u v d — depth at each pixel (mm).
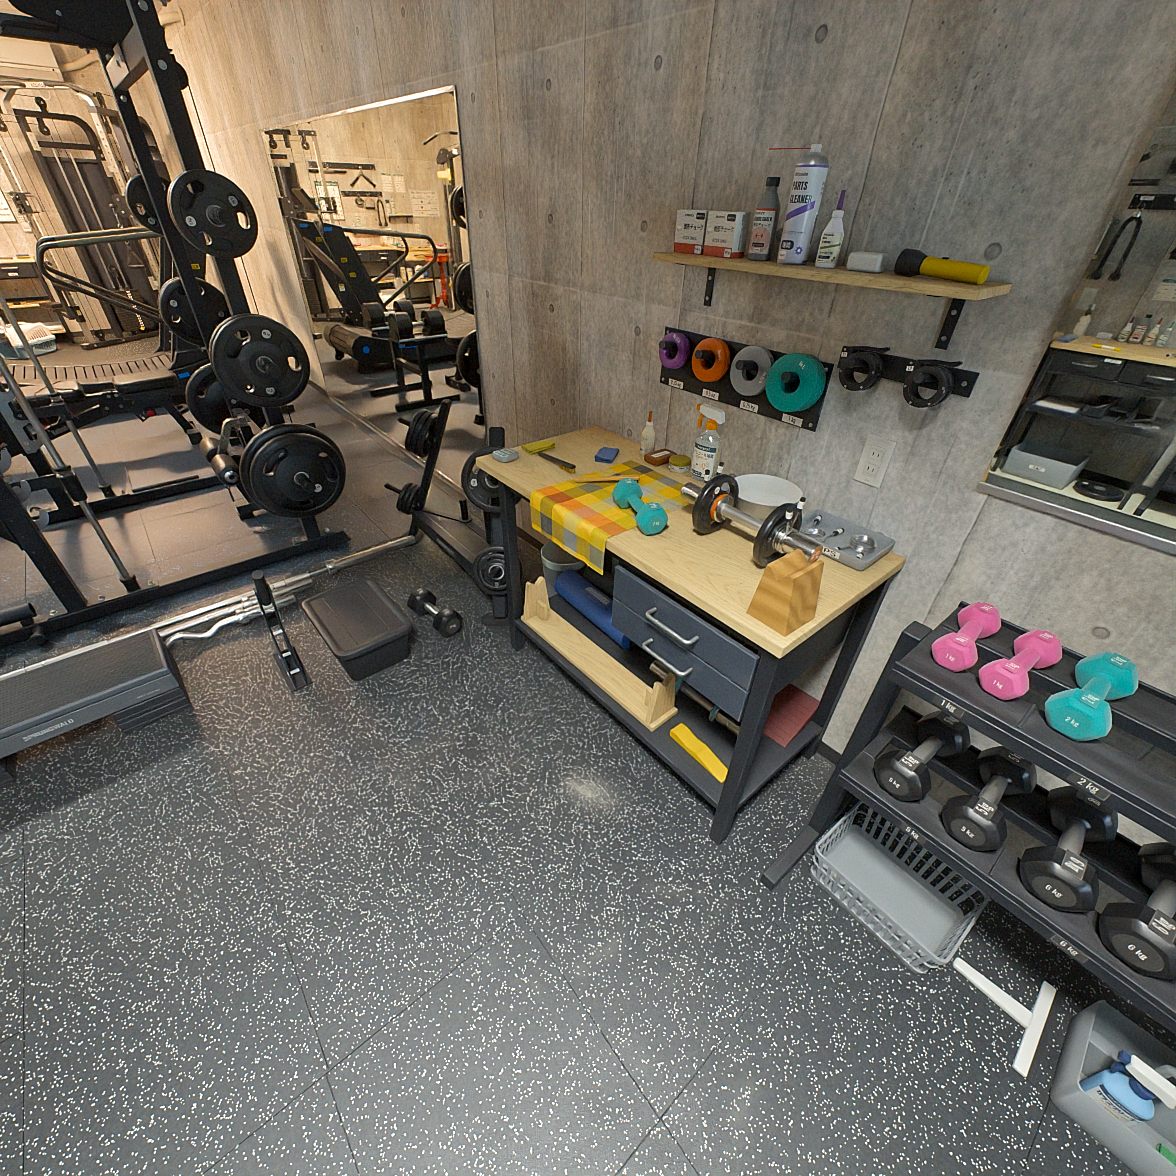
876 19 1030
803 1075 1156
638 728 1689
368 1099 1112
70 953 1313
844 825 1528
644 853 1540
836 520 1447
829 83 1124
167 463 3636
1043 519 1113
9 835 1547
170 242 2739
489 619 2361
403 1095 1118
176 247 2762
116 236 3936
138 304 4658
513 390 2469
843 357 1240
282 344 2222
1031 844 1380
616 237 1697
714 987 1282
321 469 2487
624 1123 1091
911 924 1399
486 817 1620
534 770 1755
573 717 1936
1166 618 1022
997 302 1044
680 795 1692
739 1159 1053
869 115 1092
